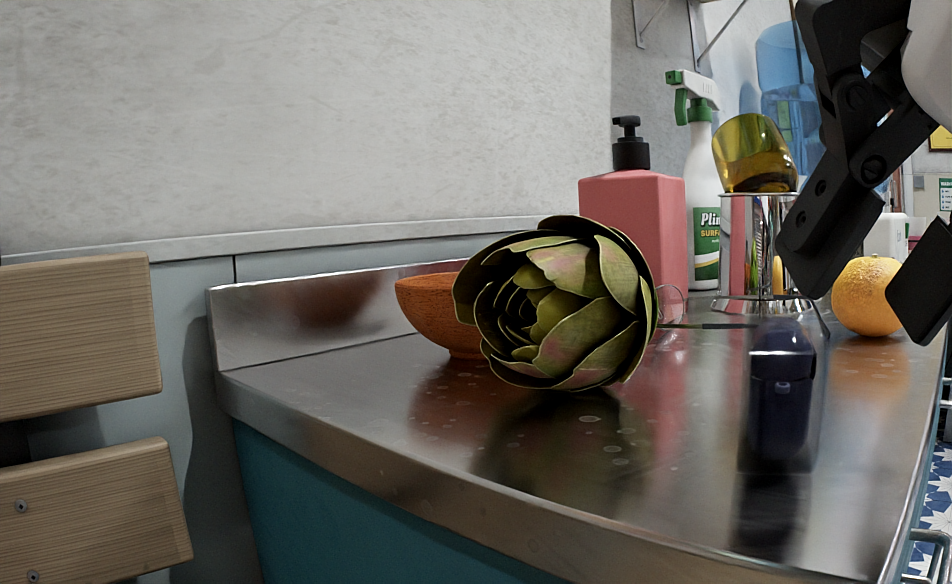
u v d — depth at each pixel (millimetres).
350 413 307
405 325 524
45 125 318
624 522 179
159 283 387
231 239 424
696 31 977
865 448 207
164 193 389
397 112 536
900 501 159
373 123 518
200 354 411
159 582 377
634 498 196
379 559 297
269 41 439
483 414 300
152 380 336
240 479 434
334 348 473
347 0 488
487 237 621
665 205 502
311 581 365
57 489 285
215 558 414
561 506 195
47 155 321
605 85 773
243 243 431
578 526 188
